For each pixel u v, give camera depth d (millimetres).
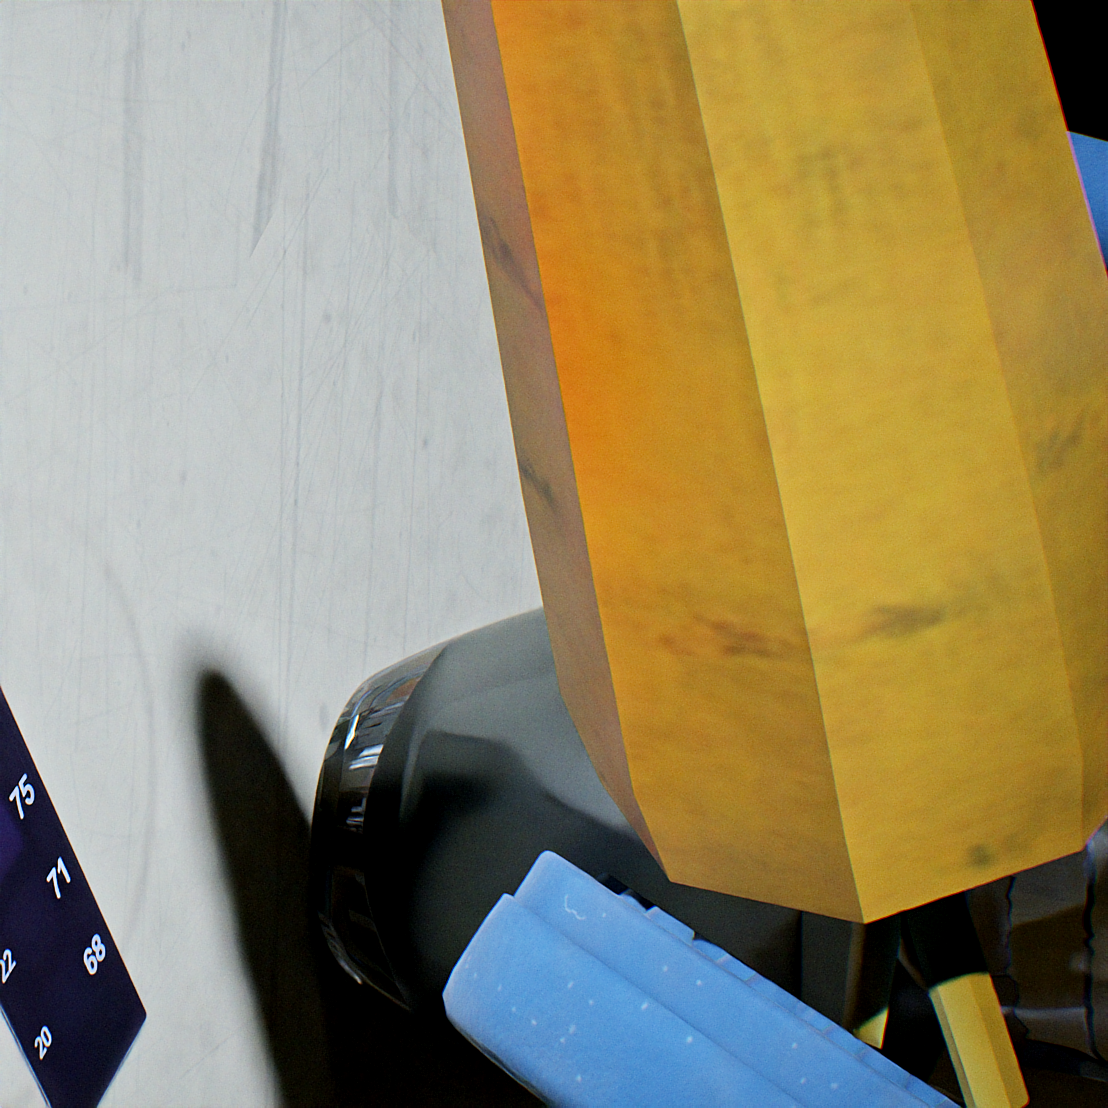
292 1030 336
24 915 281
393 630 358
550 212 125
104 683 295
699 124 117
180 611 309
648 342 124
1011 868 131
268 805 329
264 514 326
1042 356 125
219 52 314
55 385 286
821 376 121
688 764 133
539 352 132
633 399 126
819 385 121
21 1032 281
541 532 142
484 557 384
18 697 281
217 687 317
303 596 336
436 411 368
